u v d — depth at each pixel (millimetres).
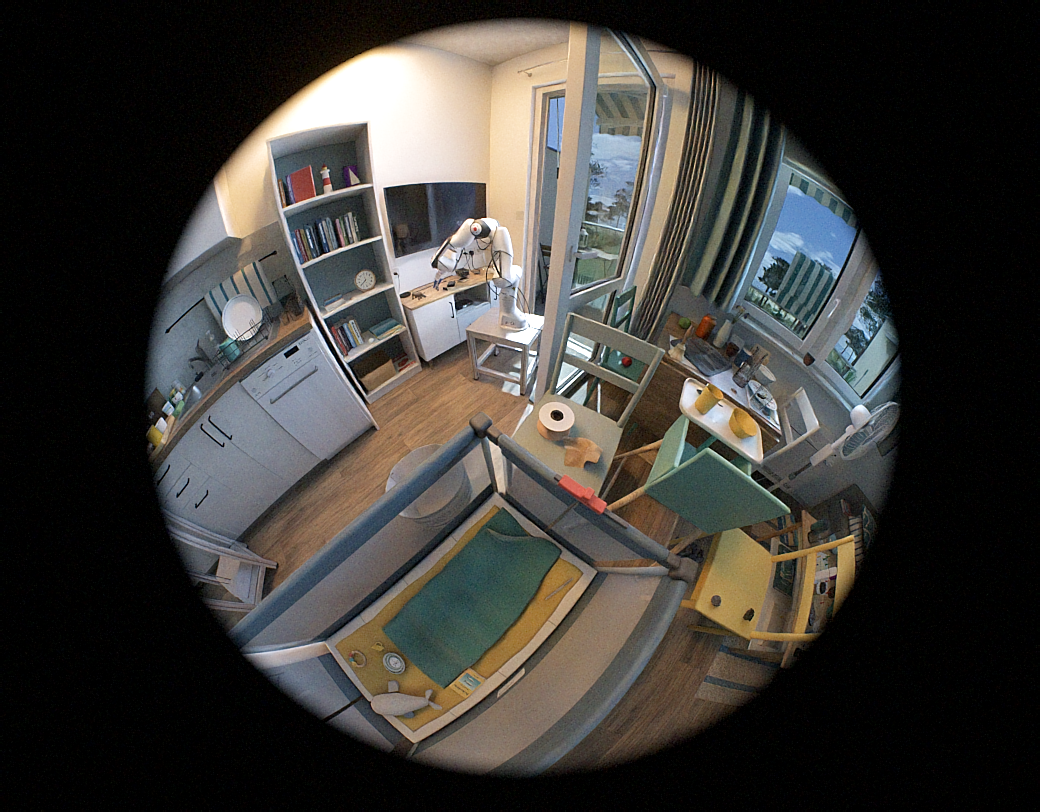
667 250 893
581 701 162
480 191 1295
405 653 395
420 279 1538
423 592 569
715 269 780
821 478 673
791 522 764
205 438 330
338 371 919
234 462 493
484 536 763
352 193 674
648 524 996
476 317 1794
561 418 827
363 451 1211
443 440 1325
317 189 555
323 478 1033
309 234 622
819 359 561
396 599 548
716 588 416
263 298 627
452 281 1562
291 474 842
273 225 480
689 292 1044
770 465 928
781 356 764
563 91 567
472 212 1386
